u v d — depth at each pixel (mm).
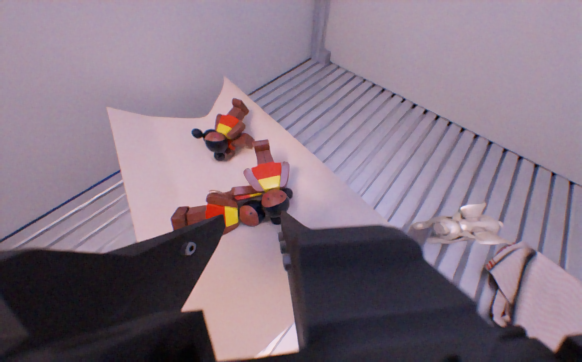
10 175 219
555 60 256
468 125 383
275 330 121
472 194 312
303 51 473
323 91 439
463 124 388
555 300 222
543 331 209
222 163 242
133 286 52
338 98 428
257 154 167
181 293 70
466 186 319
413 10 320
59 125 224
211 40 292
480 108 350
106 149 277
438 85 371
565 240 281
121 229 262
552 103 284
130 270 51
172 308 66
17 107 192
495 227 214
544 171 342
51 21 176
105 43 210
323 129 392
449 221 214
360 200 169
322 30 440
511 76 294
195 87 320
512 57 280
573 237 280
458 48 314
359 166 334
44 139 221
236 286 141
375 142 363
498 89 315
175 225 137
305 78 465
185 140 249
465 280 245
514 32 263
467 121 379
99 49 210
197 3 250
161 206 172
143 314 55
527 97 298
